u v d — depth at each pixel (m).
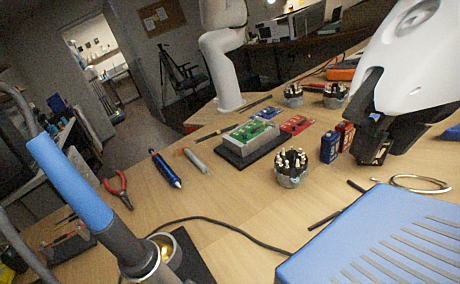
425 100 0.144
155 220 0.315
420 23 0.134
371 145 0.192
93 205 0.100
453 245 0.087
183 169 0.394
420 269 0.083
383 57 0.144
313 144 0.296
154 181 0.402
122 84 5.275
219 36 0.610
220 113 0.790
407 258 0.087
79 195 0.094
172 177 0.354
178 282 0.162
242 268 0.200
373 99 0.172
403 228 0.096
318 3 1.361
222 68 0.669
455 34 0.122
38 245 0.382
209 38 0.614
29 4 2.176
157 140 2.658
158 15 2.927
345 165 0.237
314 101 0.393
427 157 0.201
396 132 0.193
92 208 0.100
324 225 0.192
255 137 0.323
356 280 0.086
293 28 1.375
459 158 0.191
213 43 0.616
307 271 0.100
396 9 0.139
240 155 0.335
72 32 4.246
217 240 0.243
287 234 0.207
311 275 0.097
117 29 2.430
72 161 1.707
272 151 0.328
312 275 0.097
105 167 2.657
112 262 0.278
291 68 2.237
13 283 0.312
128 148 2.843
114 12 2.139
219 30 0.613
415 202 0.103
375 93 0.154
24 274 0.322
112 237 0.109
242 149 0.322
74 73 2.943
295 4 1.721
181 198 0.332
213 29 0.568
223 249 0.229
